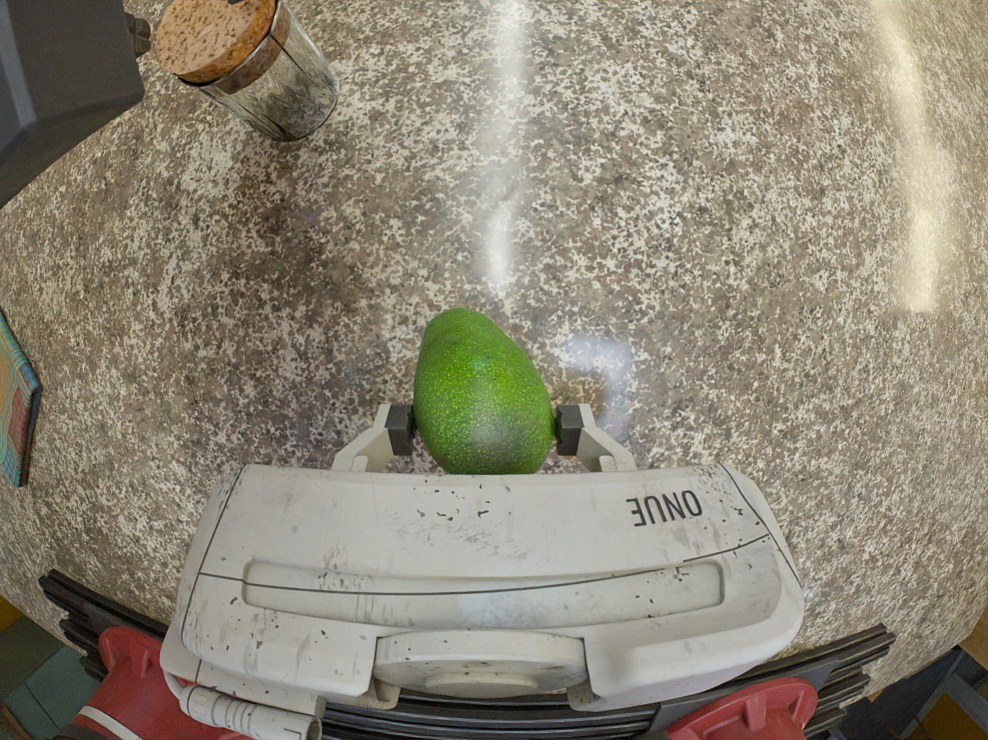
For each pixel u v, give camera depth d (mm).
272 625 83
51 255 214
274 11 120
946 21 176
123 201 211
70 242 213
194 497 245
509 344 183
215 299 223
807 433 240
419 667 78
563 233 220
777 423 238
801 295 225
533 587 101
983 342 231
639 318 227
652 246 221
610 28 199
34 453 242
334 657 79
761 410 237
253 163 211
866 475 247
